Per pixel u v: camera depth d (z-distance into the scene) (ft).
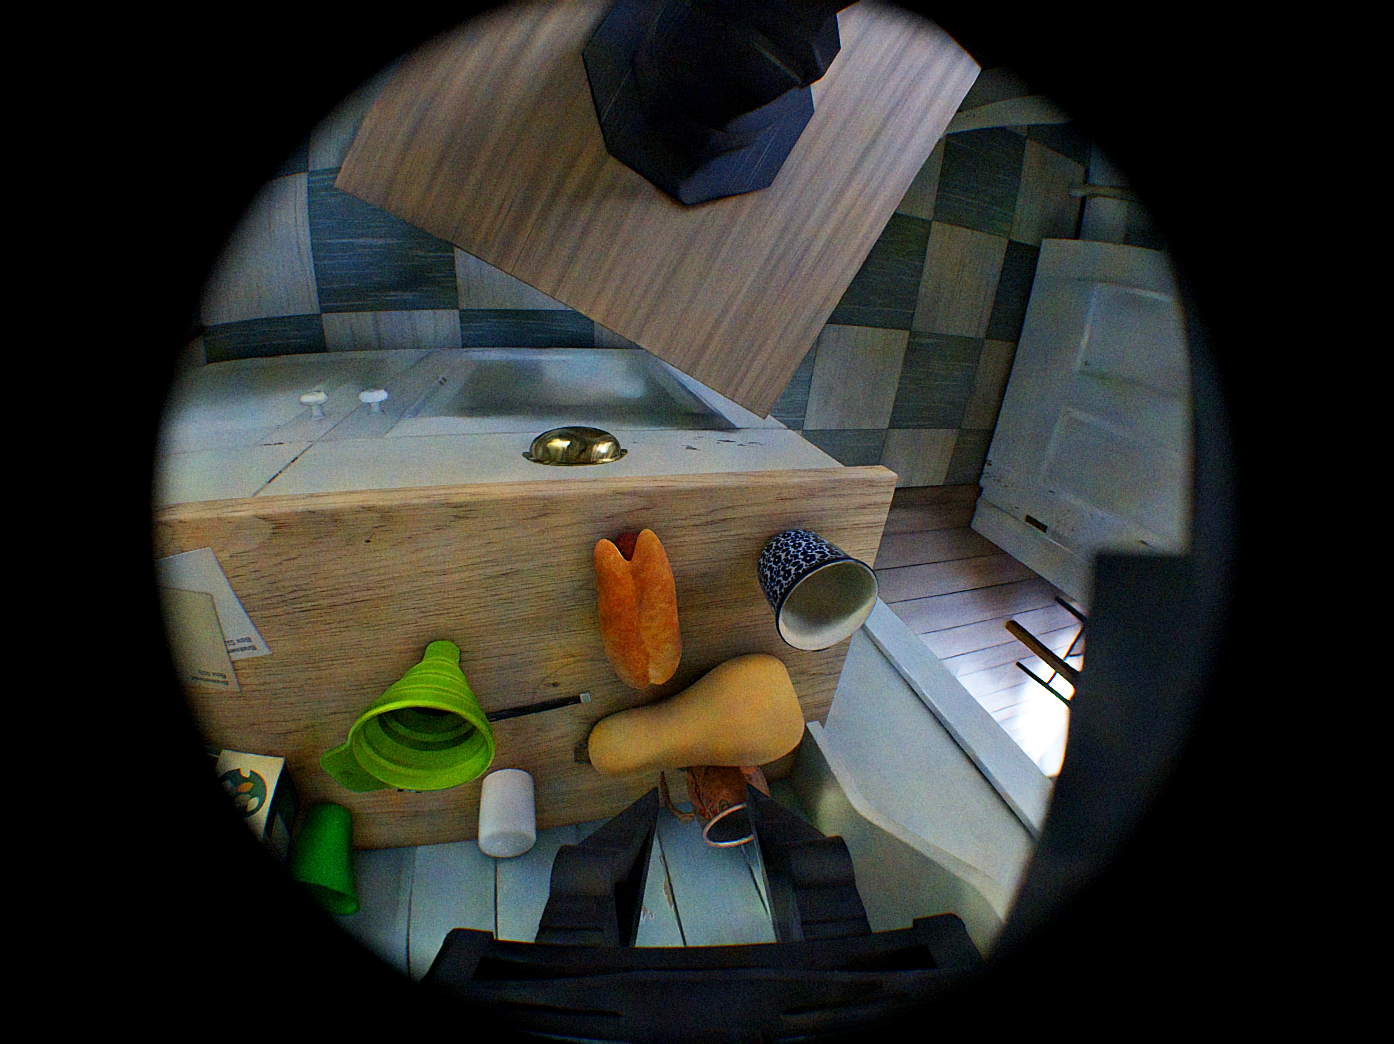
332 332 3.173
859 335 4.342
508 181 1.263
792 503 1.385
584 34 1.127
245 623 1.079
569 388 2.398
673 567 1.373
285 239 2.795
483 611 1.267
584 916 0.408
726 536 1.374
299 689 1.215
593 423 1.879
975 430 5.262
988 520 5.657
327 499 1.051
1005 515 5.369
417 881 1.534
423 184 1.203
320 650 1.181
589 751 1.472
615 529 1.263
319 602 1.122
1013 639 7.618
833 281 1.659
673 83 1.046
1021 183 4.039
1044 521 4.771
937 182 3.853
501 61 1.107
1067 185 4.157
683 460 1.577
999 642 7.517
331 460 1.388
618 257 1.441
